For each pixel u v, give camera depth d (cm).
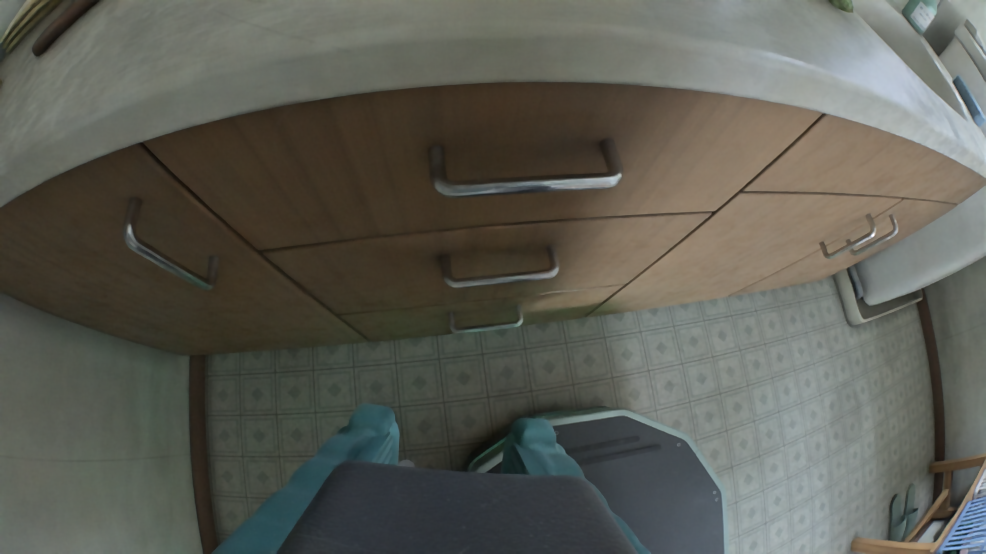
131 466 48.4
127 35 13.1
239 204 23.6
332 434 78.2
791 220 39.7
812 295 97.3
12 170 10.8
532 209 30.9
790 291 97.1
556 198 29.6
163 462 58.0
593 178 21.5
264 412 78.3
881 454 80.2
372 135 19.9
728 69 15.5
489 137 21.6
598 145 23.3
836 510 74.7
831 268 74.0
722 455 80.8
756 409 84.9
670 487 54.6
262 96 14.2
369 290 45.1
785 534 73.2
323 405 80.1
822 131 22.0
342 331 64.1
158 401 61.2
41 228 18.4
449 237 34.0
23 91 12.4
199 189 20.9
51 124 11.0
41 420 29.8
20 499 19.3
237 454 74.4
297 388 80.8
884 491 75.6
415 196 26.7
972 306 68.2
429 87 17.2
